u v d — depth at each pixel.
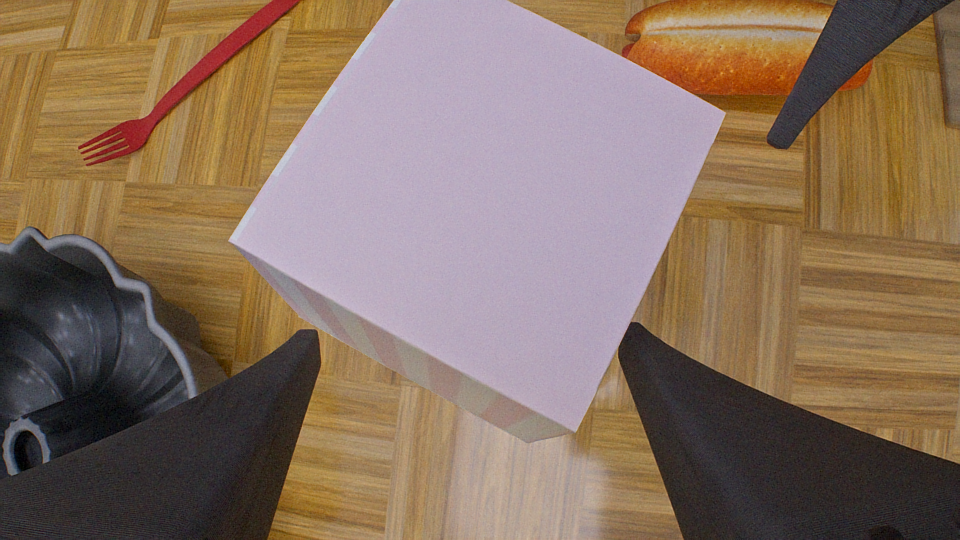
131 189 0.470
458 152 0.115
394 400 0.416
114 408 0.410
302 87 0.456
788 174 0.395
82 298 0.438
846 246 0.383
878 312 0.374
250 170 0.454
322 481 0.416
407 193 0.113
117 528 0.065
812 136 0.395
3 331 0.432
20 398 0.451
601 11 0.428
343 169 0.113
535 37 0.122
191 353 0.366
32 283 0.423
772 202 0.394
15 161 0.498
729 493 0.076
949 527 0.061
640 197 0.115
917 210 0.377
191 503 0.072
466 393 0.129
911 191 0.379
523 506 0.394
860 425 0.367
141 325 0.444
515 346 0.108
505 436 0.402
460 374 0.109
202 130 0.466
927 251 0.373
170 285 0.453
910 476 0.071
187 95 0.473
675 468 0.095
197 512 0.071
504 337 0.108
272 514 0.094
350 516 0.410
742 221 0.396
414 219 0.112
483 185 0.114
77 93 0.494
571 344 0.108
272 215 0.111
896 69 0.390
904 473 0.072
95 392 0.424
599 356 0.108
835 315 0.378
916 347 0.366
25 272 0.409
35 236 0.365
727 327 0.389
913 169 0.381
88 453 0.081
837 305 0.379
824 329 0.379
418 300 0.109
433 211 0.112
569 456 0.394
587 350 0.108
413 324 0.108
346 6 0.460
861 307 0.376
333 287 0.108
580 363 0.108
